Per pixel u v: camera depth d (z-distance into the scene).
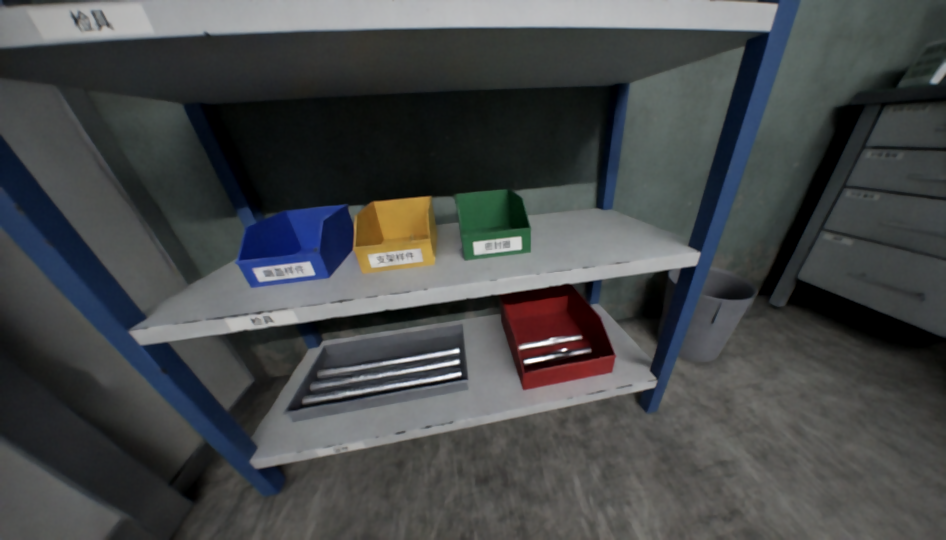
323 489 0.612
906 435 0.627
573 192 0.820
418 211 0.654
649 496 0.564
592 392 0.649
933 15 0.759
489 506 0.567
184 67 0.334
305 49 0.314
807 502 0.531
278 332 0.858
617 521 0.530
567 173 0.789
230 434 0.511
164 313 0.412
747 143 0.412
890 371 0.794
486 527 0.535
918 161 0.701
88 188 0.521
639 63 0.481
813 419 0.683
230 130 0.601
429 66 0.423
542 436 0.697
